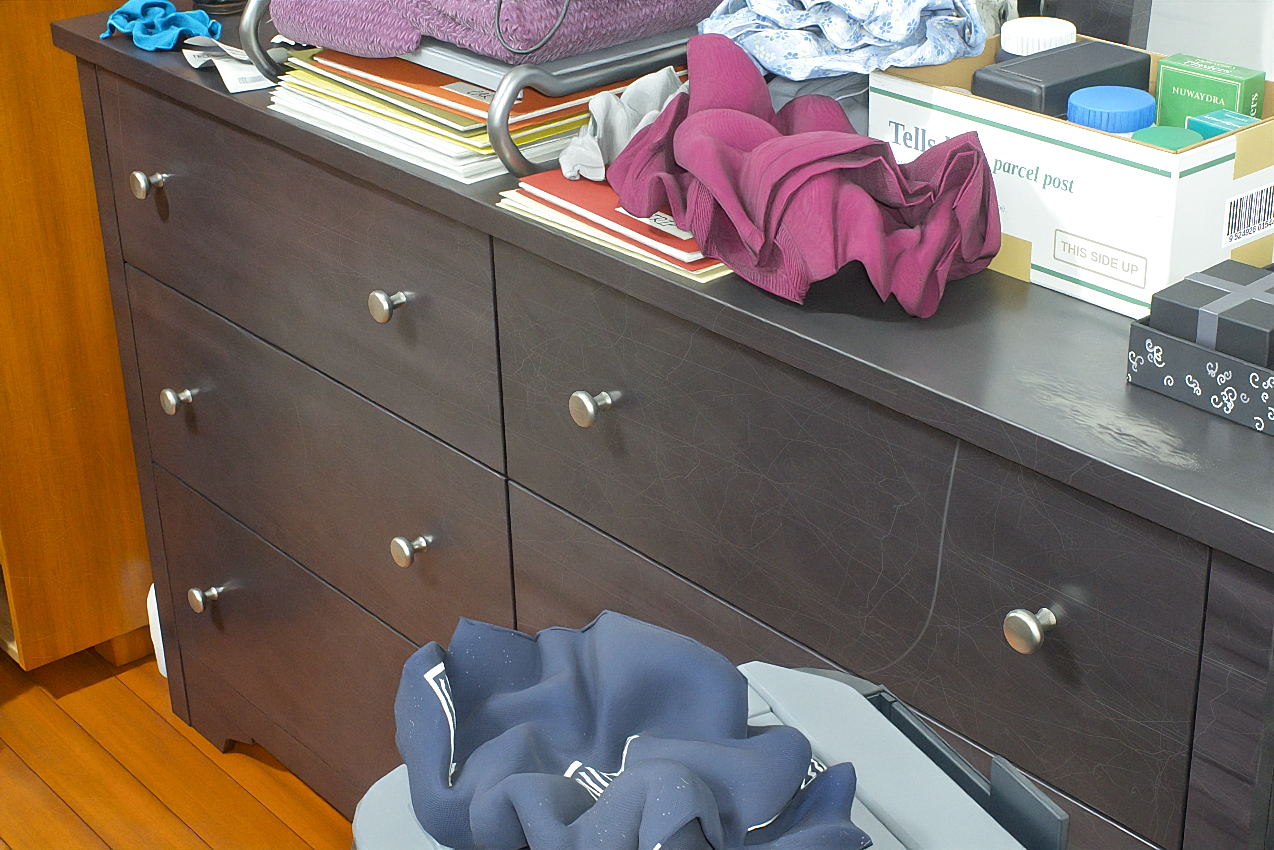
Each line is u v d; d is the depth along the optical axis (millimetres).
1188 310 1264
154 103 2084
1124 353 1348
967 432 1294
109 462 2515
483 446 1785
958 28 1499
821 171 1383
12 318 2374
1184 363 1269
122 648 2636
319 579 2115
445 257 1741
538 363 1679
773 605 1530
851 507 1428
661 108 1650
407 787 1096
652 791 934
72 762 2458
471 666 1072
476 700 1080
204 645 2403
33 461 2449
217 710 2437
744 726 1048
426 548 1918
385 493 1949
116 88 2142
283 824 2338
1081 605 1285
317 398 1999
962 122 1466
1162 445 1228
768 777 993
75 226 2388
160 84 2024
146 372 2299
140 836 2325
